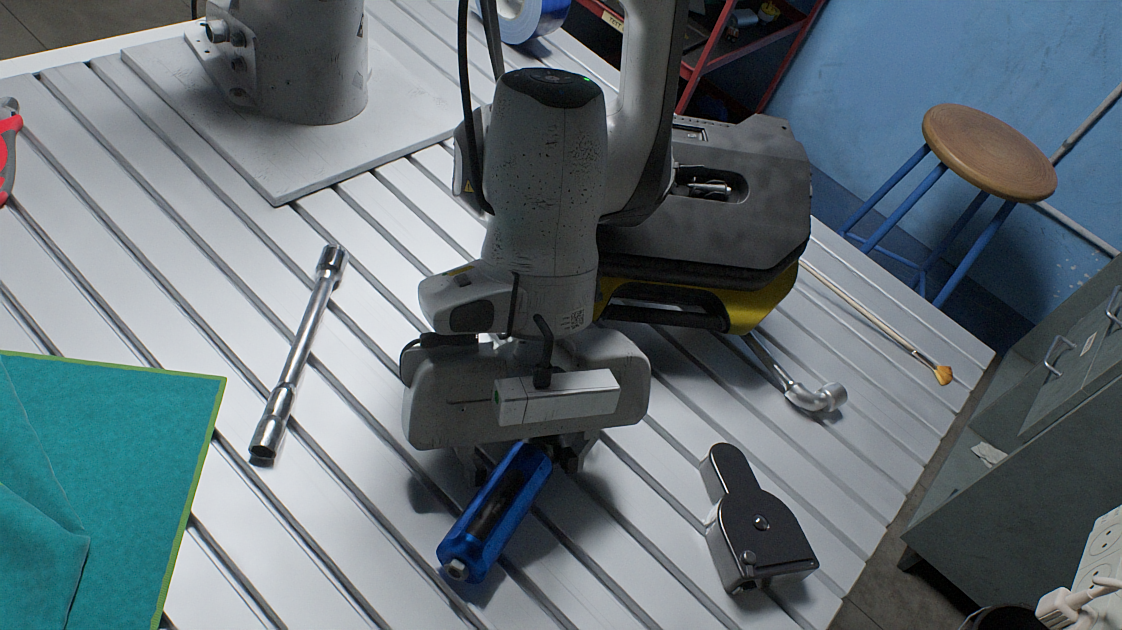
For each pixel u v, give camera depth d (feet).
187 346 2.163
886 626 5.028
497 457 2.218
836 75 7.047
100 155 2.517
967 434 5.934
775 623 2.132
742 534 2.168
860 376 2.910
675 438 2.445
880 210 7.345
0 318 2.059
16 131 2.452
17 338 2.036
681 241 2.409
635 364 2.028
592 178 1.736
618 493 2.256
